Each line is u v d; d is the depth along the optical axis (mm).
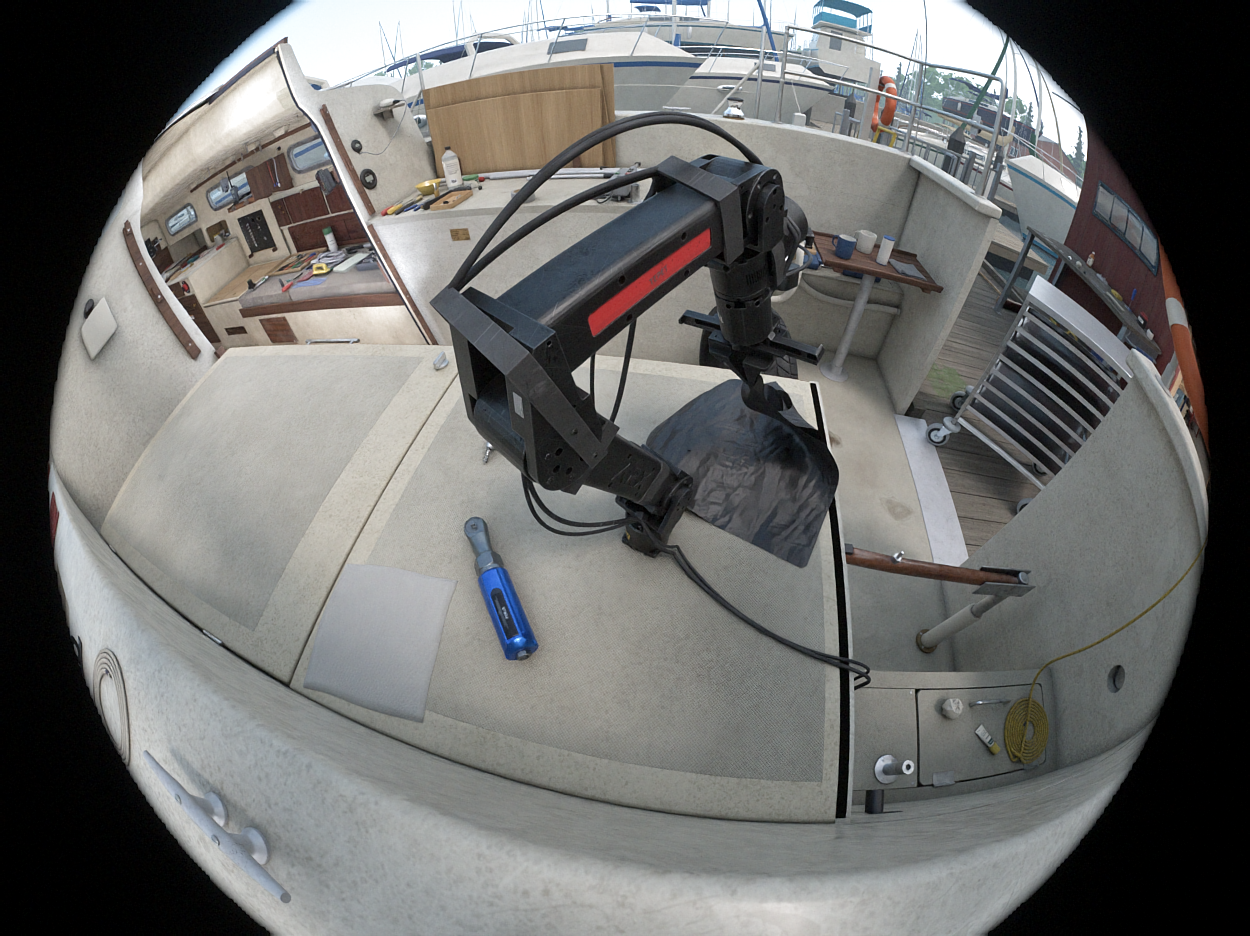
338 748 220
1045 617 824
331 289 2079
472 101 1684
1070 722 598
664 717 448
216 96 840
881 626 1324
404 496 645
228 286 2440
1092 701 546
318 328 2312
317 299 2120
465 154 1915
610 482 369
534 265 1785
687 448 631
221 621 488
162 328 830
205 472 684
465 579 557
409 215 1630
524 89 1644
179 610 487
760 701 455
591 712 452
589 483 344
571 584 554
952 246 1428
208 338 2573
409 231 1697
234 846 98
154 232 2100
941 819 300
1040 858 99
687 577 559
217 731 163
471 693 462
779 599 535
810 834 281
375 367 870
